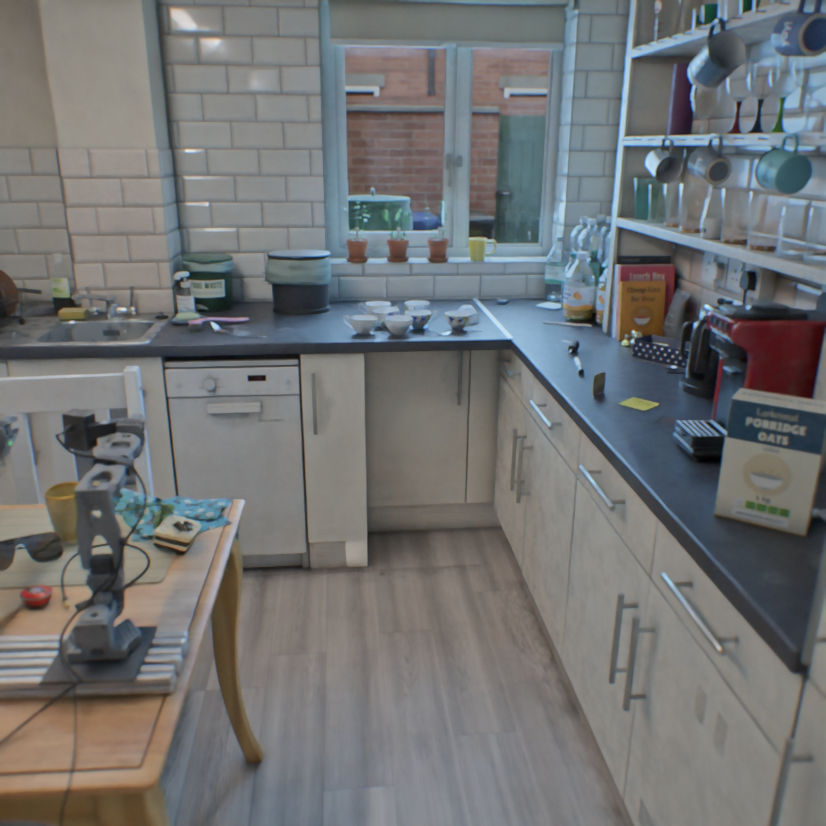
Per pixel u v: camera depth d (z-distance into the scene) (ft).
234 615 5.946
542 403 7.582
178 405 8.556
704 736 4.313
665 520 4.598
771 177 5.113
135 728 3.566
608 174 10.428
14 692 3.740
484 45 9.885
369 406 9.709
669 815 4.818
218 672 6.105
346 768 6.561
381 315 8.976
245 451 8.813
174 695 3.799
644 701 5.175
